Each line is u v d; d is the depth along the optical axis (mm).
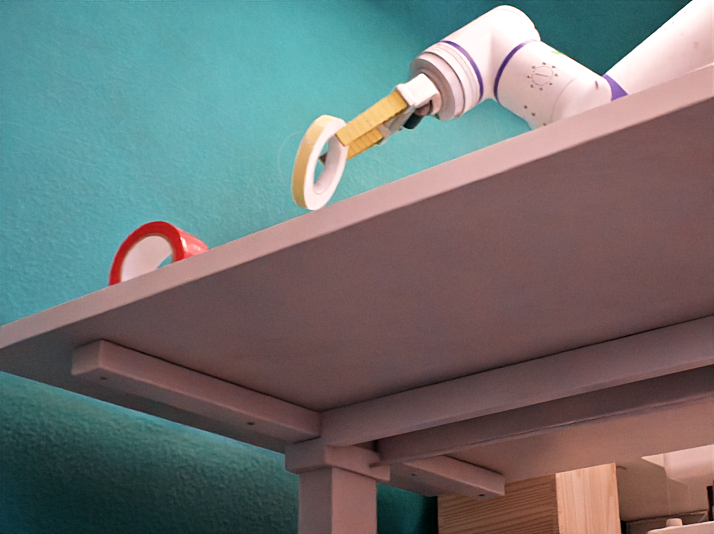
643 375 1254
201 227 1746
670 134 901
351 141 1644
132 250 1326
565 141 922
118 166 1655
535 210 1012
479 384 1368
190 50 1824
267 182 1881
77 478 1475
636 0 2873
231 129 1849
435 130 2286
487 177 961
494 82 1741
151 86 1742
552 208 1009
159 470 1574
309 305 1197
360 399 1463
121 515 1510
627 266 1115
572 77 1678
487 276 1135
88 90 1648
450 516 1911
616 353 1273
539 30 2711
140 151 1693
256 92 1916
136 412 1570
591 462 1721
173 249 1290
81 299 1240
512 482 1860
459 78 1719
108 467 1514
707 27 1780
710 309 1209
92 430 1510
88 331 1259
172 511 1573
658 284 1152
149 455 1568
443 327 1251
